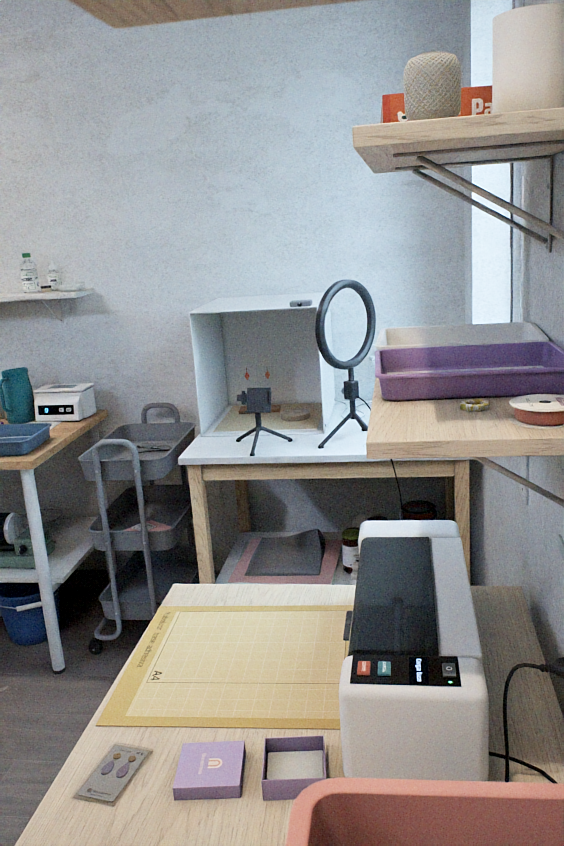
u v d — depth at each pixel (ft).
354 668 2.961
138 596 8.948
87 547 9.016
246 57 8.294
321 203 8.582
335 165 8.453
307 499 9.548
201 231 8.862
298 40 8.173
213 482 9.675
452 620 3.270
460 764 2.856
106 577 10.226
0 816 6.343
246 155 8.564
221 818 2.872
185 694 3.633
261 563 8.444
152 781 3.088
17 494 10.137
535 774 2.980
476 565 8.093
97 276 9.188
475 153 2.925
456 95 2.346
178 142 8.636
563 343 3.312
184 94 8.490
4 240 9.240
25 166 8.965
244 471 7.379
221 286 8.998
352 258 8.691
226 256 8.896
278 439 7.717
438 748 2.852
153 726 3.422
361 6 7.998
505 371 2.891
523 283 4.372
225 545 9.884
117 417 9.634
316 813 0.835
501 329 4.017
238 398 7.417
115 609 8.301
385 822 0.846
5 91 8.770
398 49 8.053
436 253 8.541
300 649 3.942
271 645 3.998
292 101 8.343
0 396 8.879
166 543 8.138
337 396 9.142
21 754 7.083
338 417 8.387
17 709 7.760
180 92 8.491
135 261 9.071
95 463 7.867
